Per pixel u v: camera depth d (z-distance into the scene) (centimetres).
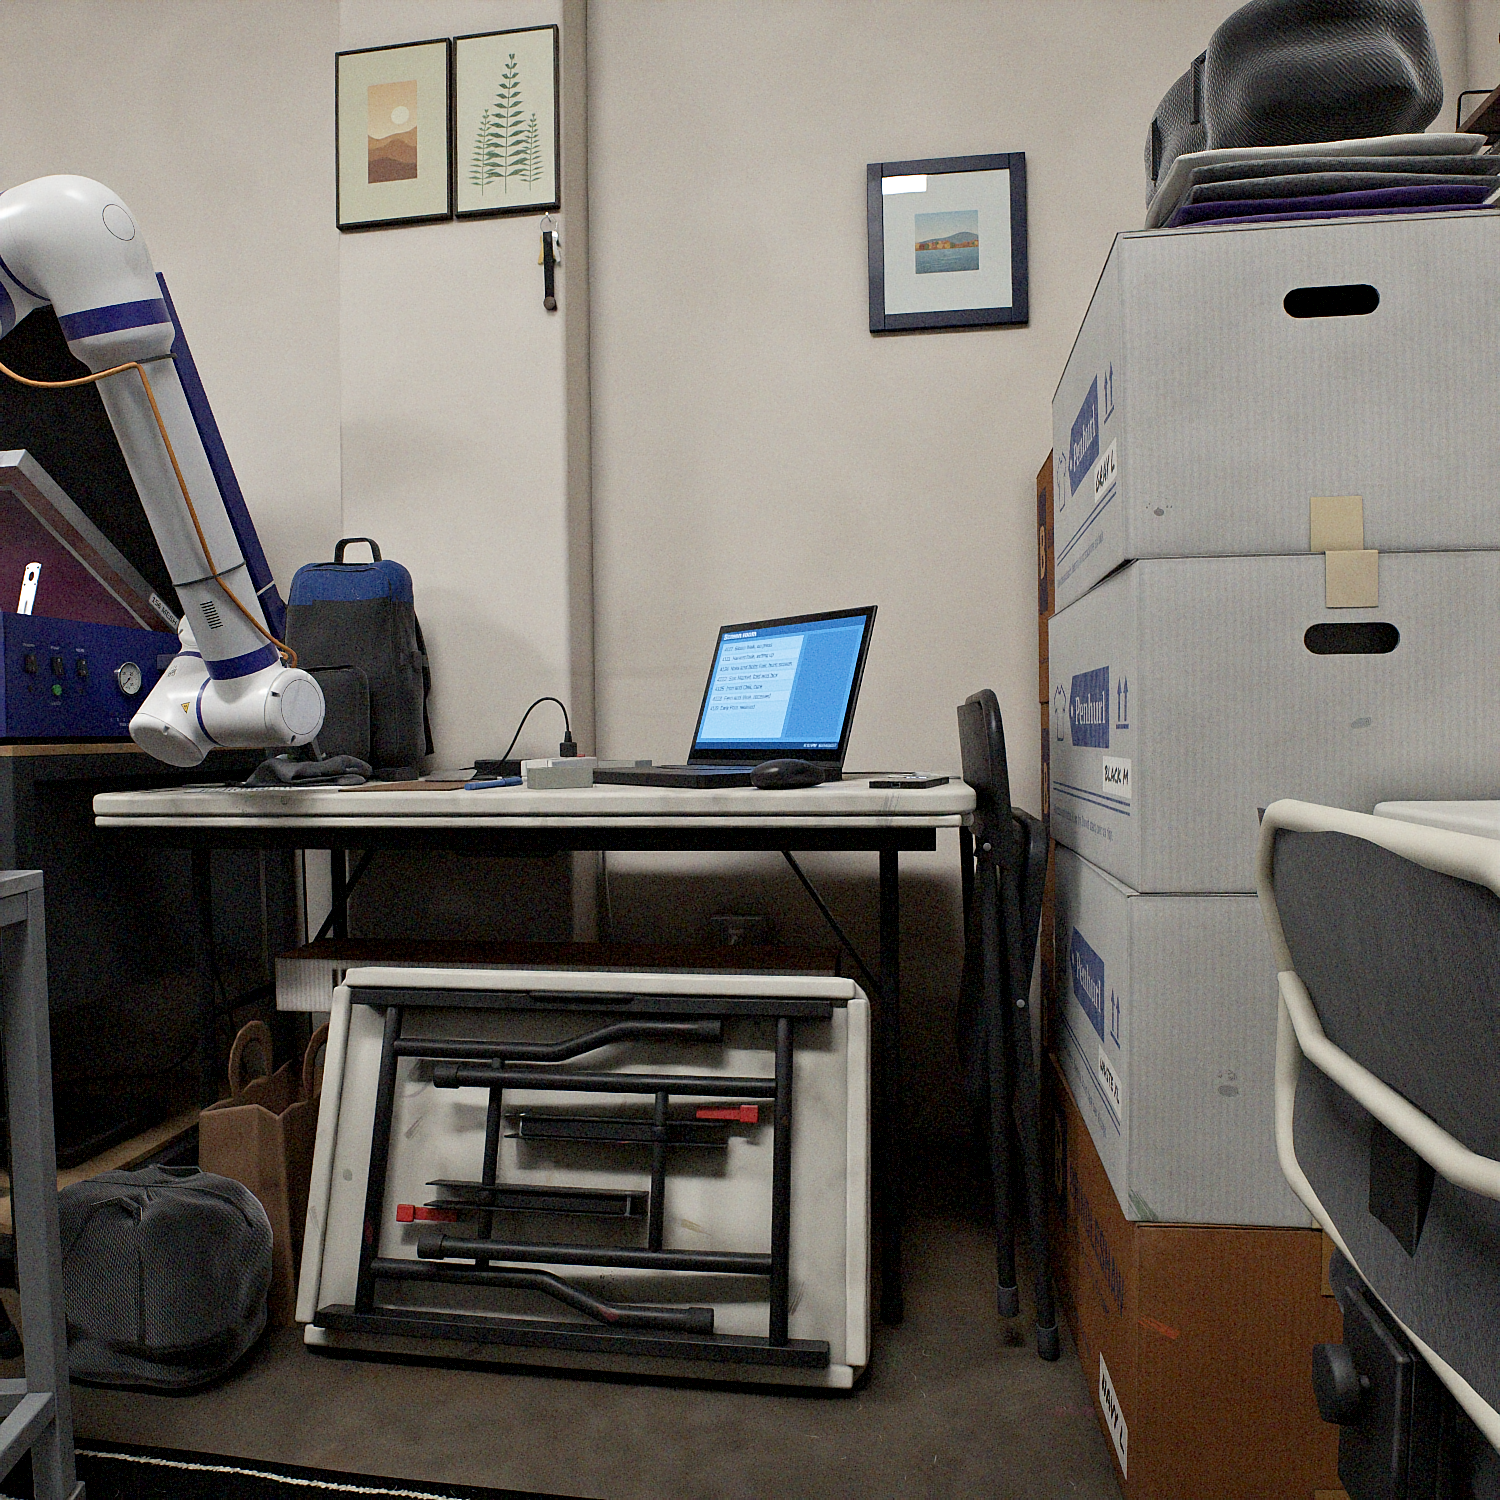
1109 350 109.2
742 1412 124.6
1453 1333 51.0
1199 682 101.5
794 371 206.5
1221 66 107.0
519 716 199.0
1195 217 104.4
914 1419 122.7
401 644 184.9
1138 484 103.6
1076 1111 136.0
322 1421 123.0
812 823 130.4
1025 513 200.9
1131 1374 105.0
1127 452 103.7
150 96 225.0
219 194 223.1
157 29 224.4
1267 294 101.2
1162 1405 103.1
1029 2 198.3
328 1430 121.3
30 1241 94.6
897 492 204.3
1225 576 100.9
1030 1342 138.0
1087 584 127.1
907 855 205.7
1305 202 101.9
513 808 135.4
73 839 162.7
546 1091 142.3
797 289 206.0
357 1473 113.2
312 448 221.3
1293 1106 78.0
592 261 211.7
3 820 146.9
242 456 223.7
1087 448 124.9
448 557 200.3
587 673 208.8
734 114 206.9
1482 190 98.6
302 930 224.4
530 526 197.8
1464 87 187.5
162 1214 127.2
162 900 182.9
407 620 187.4
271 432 222.6
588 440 210.8
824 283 205.2
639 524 211.7
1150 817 102.4
